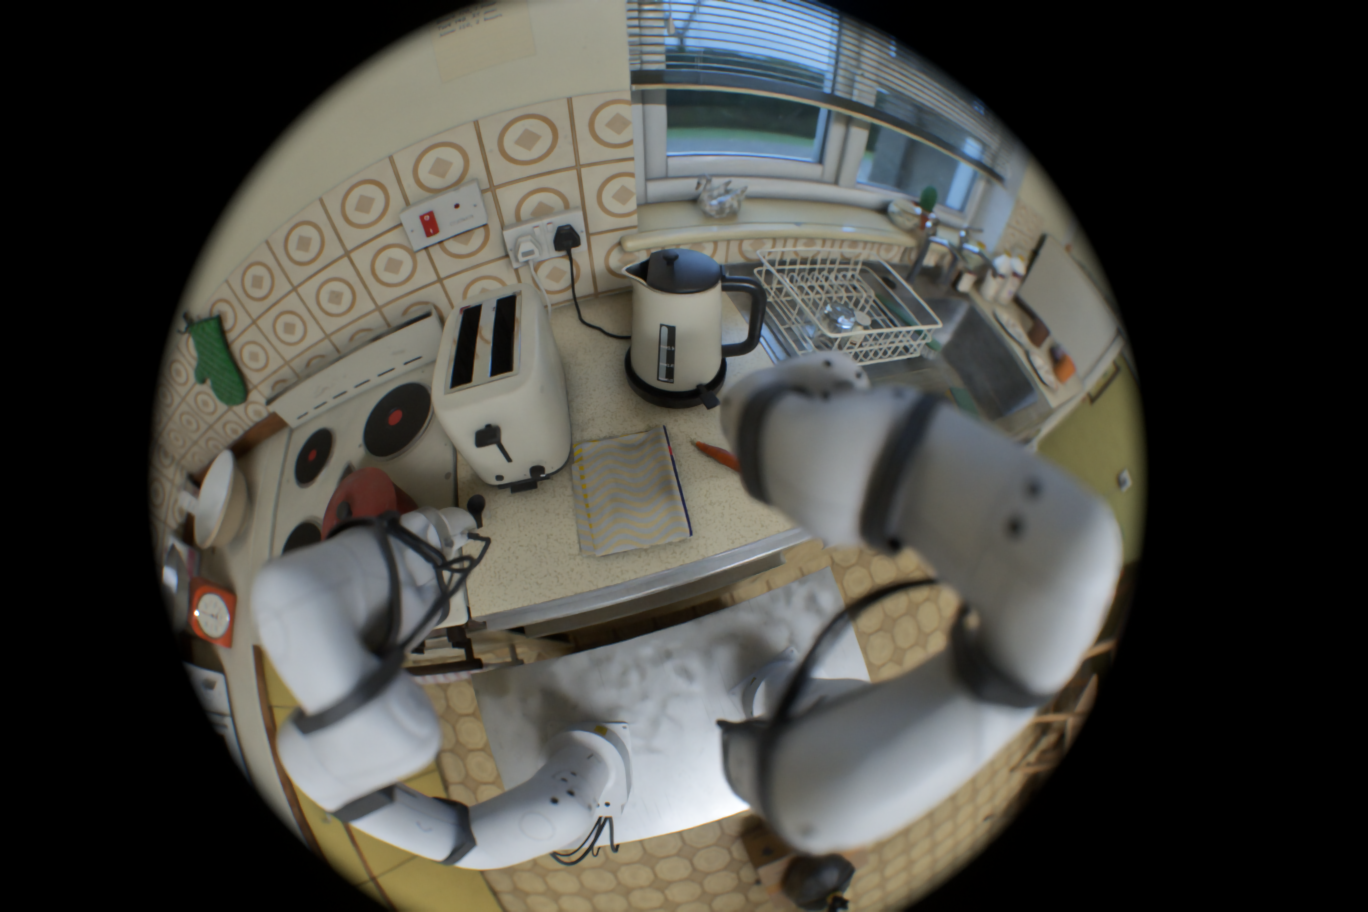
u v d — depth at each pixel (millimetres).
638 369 605
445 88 269
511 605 490
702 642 550
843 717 124
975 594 106
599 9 208
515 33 218
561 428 527
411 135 319
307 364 585
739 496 555
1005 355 763
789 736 136
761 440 211
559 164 472
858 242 749
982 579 102
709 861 856
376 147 303
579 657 543
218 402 475
